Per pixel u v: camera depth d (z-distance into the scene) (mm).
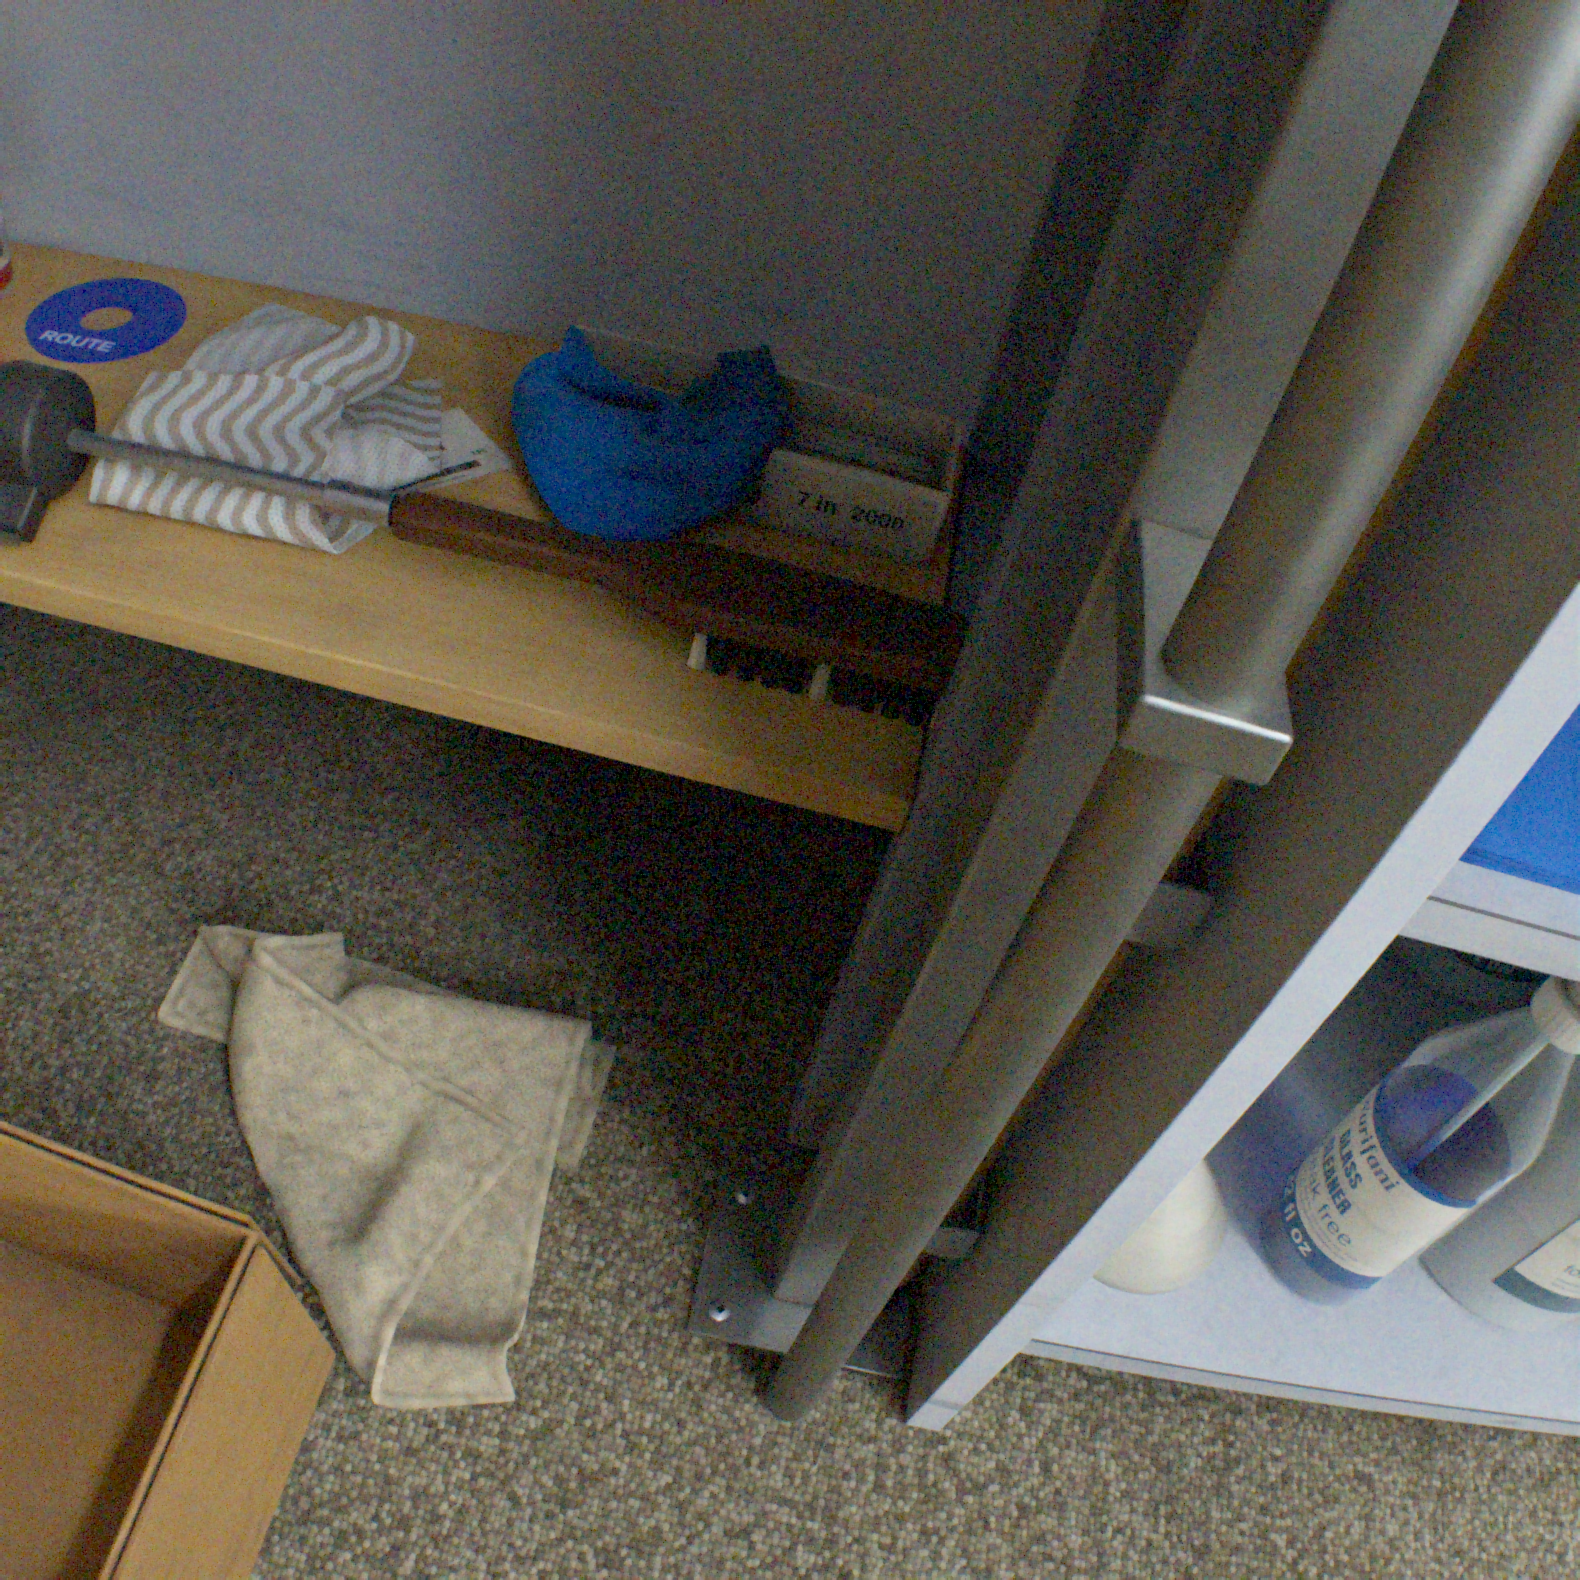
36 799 813
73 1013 723
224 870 810
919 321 742
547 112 682
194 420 582
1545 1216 589
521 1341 659
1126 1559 635
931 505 618
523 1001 794
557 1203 714
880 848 926
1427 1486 683
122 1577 413
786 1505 628
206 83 688
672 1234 715
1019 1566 625
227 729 884
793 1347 605
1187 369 291
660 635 580
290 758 878
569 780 913
